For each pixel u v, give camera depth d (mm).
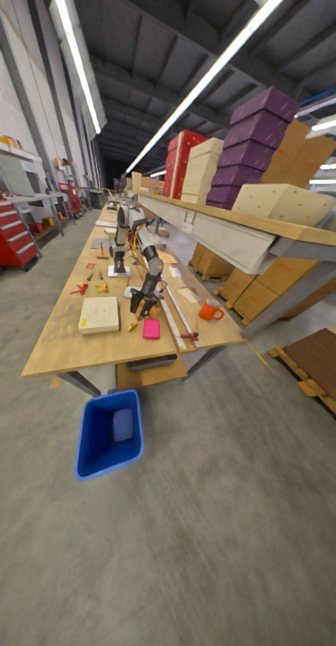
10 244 1834
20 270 2166
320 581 635
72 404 987
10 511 646
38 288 1903
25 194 2532
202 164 461
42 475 736
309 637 545
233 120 339
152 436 925
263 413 1142
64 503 684
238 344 1693
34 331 1386
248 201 298
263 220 250
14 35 3364
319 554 688
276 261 1500
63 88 6880
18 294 1752
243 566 633
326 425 1148
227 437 984
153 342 482
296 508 787
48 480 727
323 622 570
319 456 984
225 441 965
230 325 620
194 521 703
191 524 695
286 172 1768
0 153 2612
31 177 2748
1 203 1713
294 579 629
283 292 1473
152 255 463
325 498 834
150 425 967
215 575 608
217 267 2783
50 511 662
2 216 1711
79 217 5877
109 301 549
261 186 269
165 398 1111
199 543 659
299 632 549
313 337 1291
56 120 5564
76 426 903
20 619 495
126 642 493
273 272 1539
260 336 1871
